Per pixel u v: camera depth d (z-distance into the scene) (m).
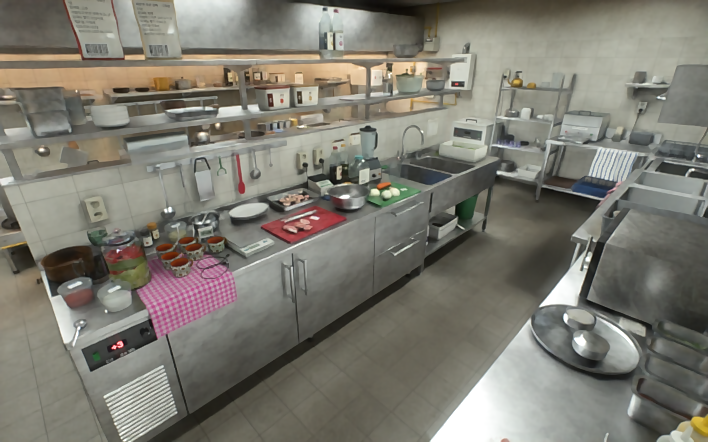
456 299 2.878
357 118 6.247
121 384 1.506
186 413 1.792
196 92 4.444
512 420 1.018
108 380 1.462
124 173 1.875
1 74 3.218
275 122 5.146
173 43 1.970
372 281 2.625
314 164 2.787
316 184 2.629
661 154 3.747
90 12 1.710
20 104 1.449
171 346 1.611
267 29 3.971
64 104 1.539
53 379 2.173
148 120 1.914
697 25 3.739
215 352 1.797
